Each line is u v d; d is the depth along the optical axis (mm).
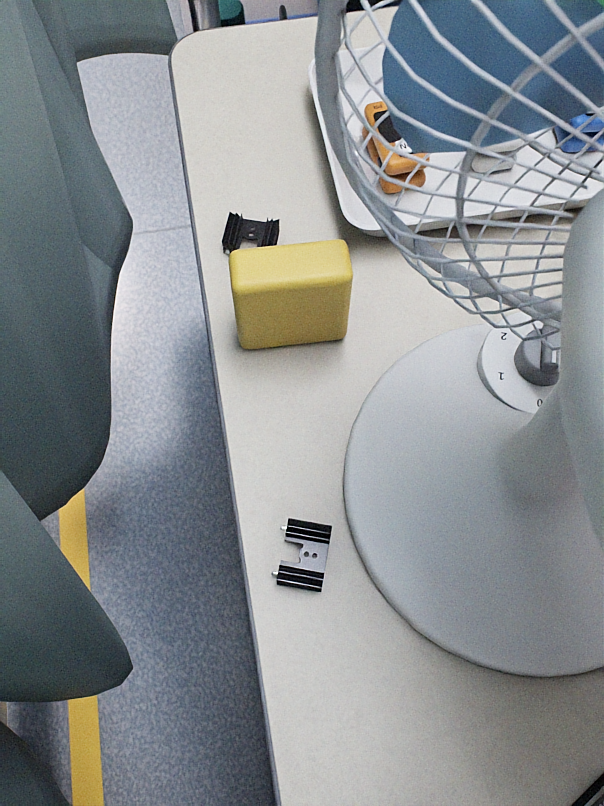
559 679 418
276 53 616
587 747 404
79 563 1175
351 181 299
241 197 555
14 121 475
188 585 1164
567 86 194
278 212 549
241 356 500
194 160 569
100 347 761
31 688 588
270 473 467
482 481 428
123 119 1555
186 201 1470
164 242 1429
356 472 451
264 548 447
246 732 1079
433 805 392
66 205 585
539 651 408
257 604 434
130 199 1470
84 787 1047
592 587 415
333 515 456
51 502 839
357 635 427
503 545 417
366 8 213
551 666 407
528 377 450
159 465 1245
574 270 212
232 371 496
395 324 512
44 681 574
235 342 505
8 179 494
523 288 274
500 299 346
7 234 521
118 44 1145
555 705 413
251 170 565
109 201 915
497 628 411
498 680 418
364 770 399
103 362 787
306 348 503
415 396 465
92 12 1096
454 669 420
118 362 1323
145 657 1120
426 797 394
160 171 1500
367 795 394
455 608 415
